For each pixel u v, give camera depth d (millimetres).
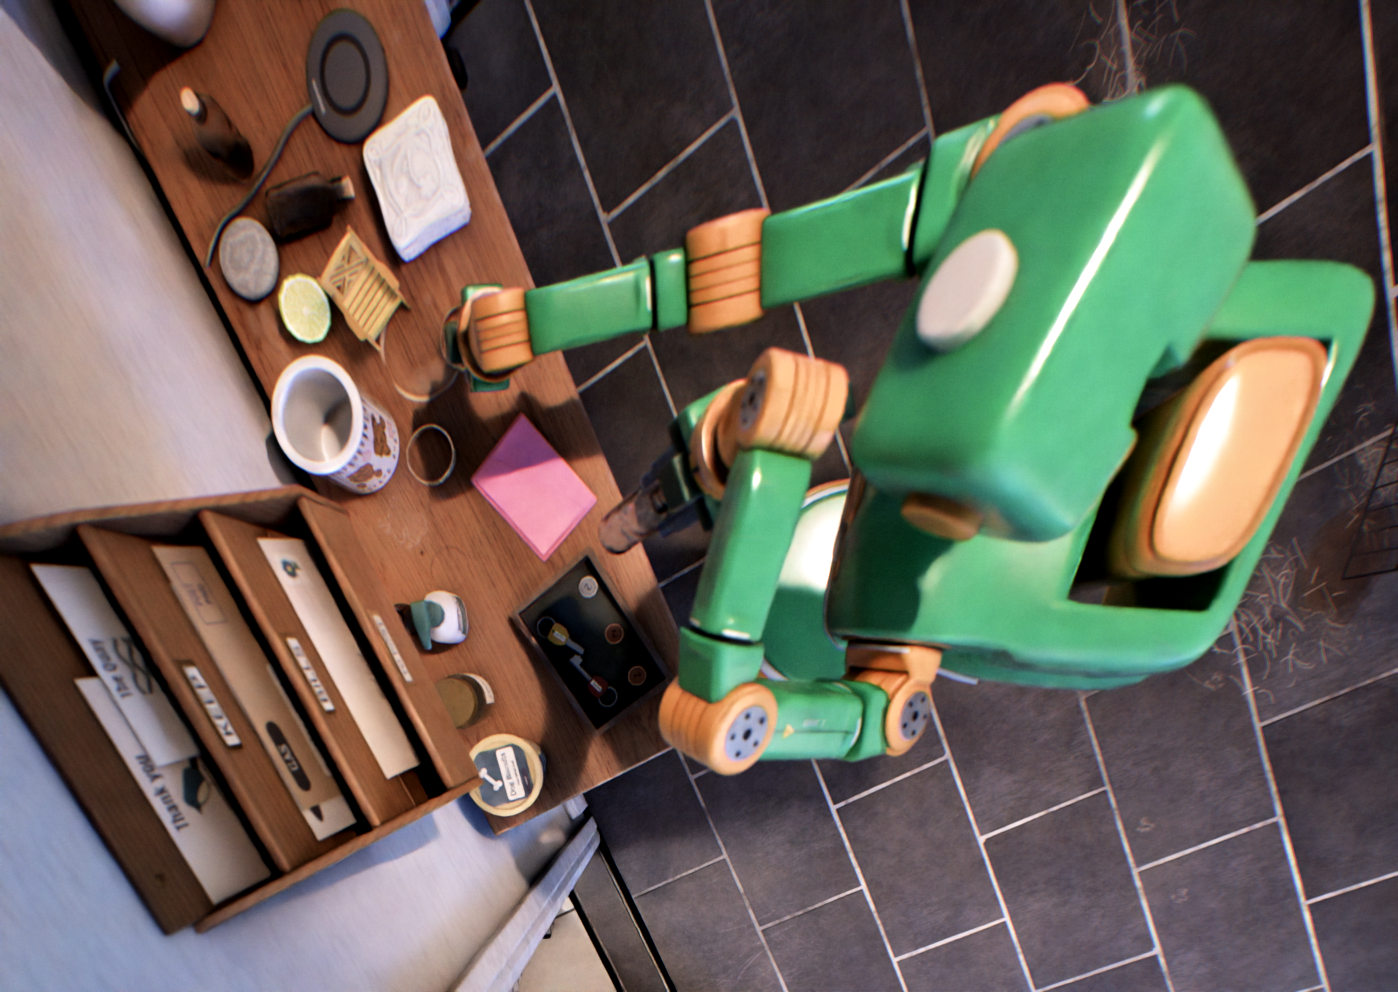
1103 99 1405
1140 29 1375
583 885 2049
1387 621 1577
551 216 1577
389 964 822
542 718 1146
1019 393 409
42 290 725
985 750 1770
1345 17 1342
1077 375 414
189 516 617
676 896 2015
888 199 639
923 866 1881
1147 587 750
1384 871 1724
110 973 499
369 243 984
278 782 653
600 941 2098
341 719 692
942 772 1802
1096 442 443
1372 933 1769
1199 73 1381
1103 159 385
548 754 1163
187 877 582
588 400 1670
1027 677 780
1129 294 402
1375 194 1396
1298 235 1423
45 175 811
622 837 1987
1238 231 414
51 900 480
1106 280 394
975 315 415
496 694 1146
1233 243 416
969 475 433
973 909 1895
